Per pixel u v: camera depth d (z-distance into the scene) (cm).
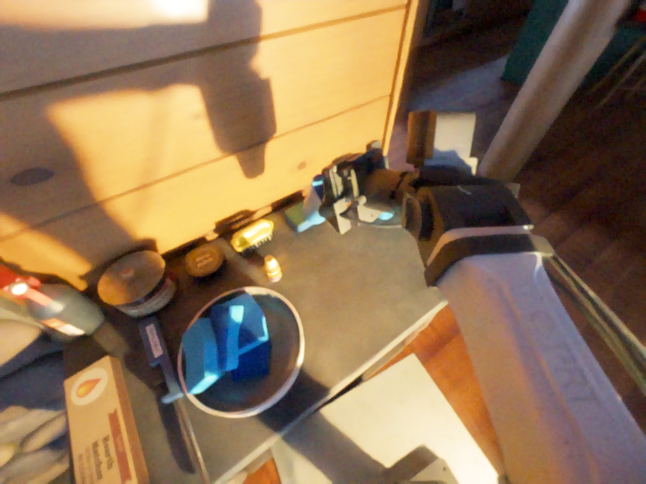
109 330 54.5
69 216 46.7
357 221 32.3
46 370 58.9
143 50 38.1
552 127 228.4
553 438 12.2
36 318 45.7
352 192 34.6
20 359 53.3
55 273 51.8
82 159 42.4
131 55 37.7
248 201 67.8
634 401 104.4
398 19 58.2
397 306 56.1
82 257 52.8
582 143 212.7
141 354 51.4
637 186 180.2
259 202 70.2
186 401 46.3
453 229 19.7
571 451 11.8
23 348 52.1
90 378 46.0
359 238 67.7
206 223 64.7
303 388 47.1
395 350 111.8
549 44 131.9
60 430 75.6
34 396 61.7
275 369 48.5
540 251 18.1
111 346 52.5
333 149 73.0
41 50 32.8
